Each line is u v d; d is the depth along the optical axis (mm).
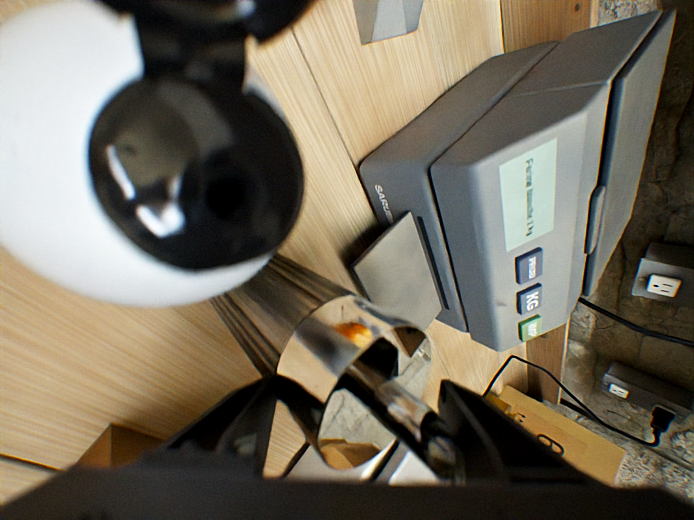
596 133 174
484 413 95
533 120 166
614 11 279
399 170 204
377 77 239
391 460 255
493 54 336
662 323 477
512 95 208
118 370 174
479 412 97
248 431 88
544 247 205
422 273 255
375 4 195
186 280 57
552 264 218
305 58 200
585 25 282
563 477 72
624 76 163
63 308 150
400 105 263
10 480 153
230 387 228
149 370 186
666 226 387
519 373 825
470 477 80
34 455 158
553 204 184
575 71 192
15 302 138
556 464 77
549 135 156
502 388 748
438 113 243
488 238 190
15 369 144
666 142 319
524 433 84
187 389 206
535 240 199
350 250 272
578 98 163
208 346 207
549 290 235
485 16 308
